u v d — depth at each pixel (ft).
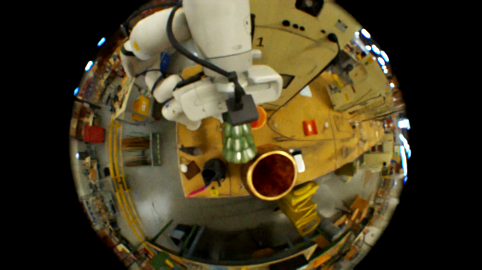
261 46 0.556
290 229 4.293
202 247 4.126
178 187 4.514
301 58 0.627
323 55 0.476
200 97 0.476
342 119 2.282
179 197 4.467
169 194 4.466
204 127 2.230
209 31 0.165
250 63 0.351
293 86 1.199
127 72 0.395
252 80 0.441
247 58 0.309
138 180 4.473
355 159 4.625
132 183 4.429
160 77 0.896
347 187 4.447
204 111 0.580
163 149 4.663
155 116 4.810
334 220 4.115
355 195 4.321
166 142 4.693
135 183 4.442
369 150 4.682
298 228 2.370
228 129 0.856
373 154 3.089
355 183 4.443
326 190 4.486
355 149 2.201
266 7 0.166
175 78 0.991
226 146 0.916
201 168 2.161
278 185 1.541
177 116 1.395
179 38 0.216
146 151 4.643
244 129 0.850
